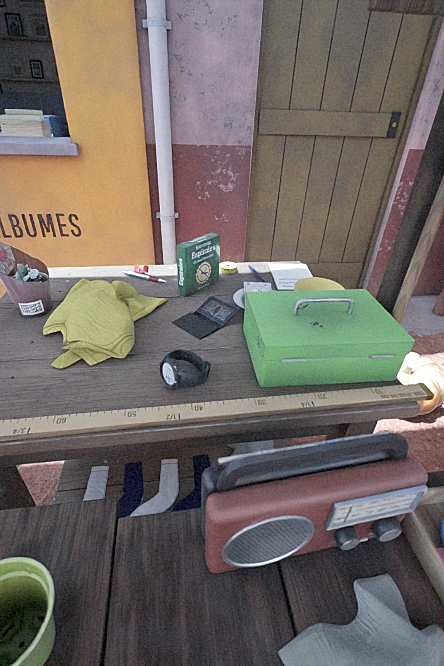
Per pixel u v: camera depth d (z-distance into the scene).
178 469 1.012
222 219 2.002
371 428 0.633
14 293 0.697
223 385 0.587
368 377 0.597
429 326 2.188
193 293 0.851
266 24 1.587
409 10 0.483
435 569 0.401
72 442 0.495
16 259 0.739
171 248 1.971
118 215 1.877
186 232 2.017
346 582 0.406
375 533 0.403
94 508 0.468
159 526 0.452
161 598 0.388
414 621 0.378
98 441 0.501
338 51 1.683
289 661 0.347
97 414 0.510
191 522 0.457
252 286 0.846
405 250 0.657
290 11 1.572
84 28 1.433
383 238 2.221
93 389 0.569
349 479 0.367
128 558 0.420
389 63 1.741
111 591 0.392
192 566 0.415
